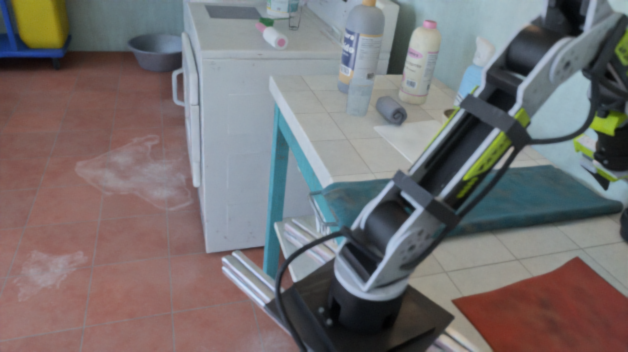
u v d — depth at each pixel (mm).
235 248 1912
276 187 1561
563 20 522
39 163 2350
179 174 2405
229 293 1747
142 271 1794
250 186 1759
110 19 3765
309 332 551
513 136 481
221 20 1746
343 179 925
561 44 453
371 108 1255
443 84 1497
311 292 587
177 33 3991
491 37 1277
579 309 682
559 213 861
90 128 2720
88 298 1653
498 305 670
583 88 1005
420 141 1109
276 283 509
